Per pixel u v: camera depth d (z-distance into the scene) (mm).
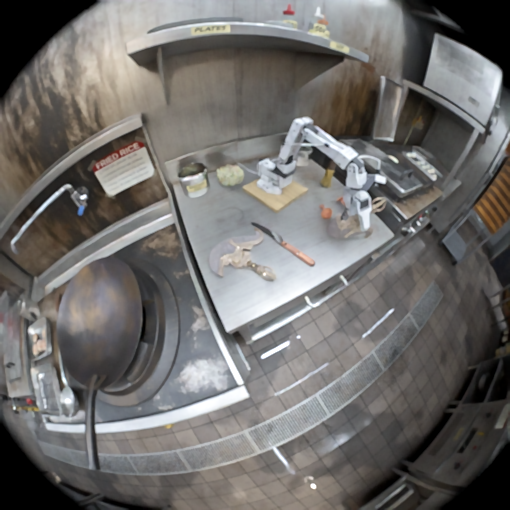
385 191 579
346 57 263
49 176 239
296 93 519
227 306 391
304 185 615
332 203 570
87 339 342
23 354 204
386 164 602
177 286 463
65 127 216
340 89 541
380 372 935
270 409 855
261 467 627
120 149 396
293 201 560
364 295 1236
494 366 462
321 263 451
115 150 387
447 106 375
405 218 514
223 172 584
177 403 310
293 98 537
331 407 844
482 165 638
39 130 143
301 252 454
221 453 676
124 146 397
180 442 688
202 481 525
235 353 480
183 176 560
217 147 586
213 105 455
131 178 498
